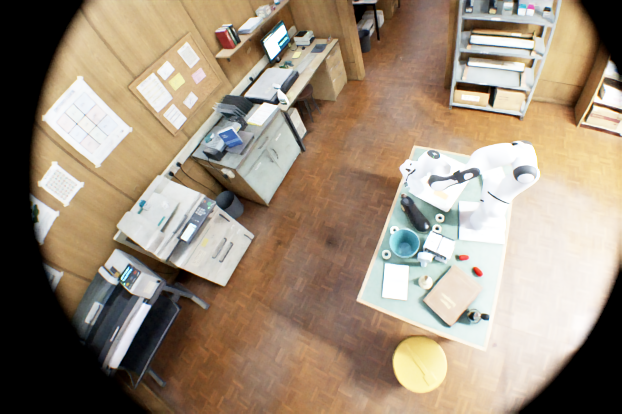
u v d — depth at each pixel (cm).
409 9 509.8
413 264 165.4
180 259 211.4
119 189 215.6
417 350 166.1
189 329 248.9
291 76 311.0
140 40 202.4
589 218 215.0
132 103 210.6
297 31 384.6
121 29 186.1
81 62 166.4
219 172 270.3
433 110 337.4
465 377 177.7
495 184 140.1
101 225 206.5
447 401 171.5
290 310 239.2
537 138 276.8
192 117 267.3
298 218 294.0
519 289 202.0
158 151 242.4
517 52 240.3
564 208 227.5
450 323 138.6
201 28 249.9
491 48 252.2
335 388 194.7
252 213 313.3
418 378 156.4
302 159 343.7
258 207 316.3
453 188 186.9
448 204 180.8
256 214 311.1
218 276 250.1
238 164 248.3
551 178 247.2
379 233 261.5
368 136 338.8
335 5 323.8
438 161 133.5
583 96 259.5
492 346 184.7
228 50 271.3
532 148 113.4
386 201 279.7
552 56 256.4
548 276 200.5
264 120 274.5
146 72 212.8
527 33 239.9
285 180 330.2
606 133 255.7
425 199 187.2
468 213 173.6
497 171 183.1
